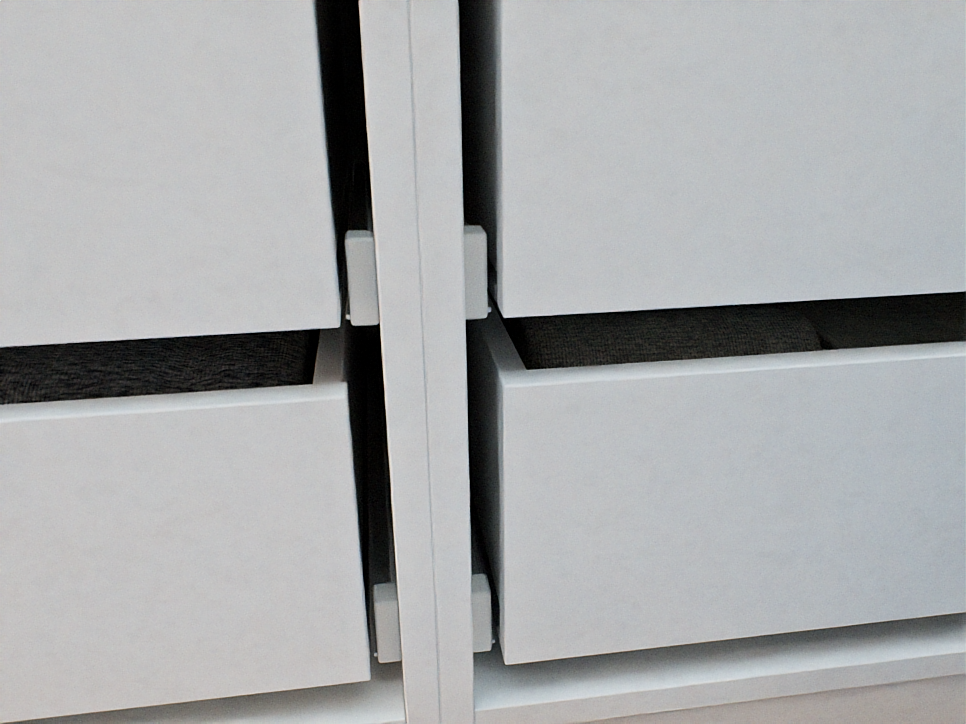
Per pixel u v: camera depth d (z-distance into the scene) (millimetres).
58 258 312
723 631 434
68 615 371
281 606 387
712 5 313
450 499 374
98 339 326
